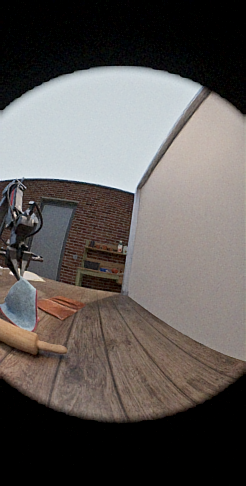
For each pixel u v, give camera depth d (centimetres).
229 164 14.4
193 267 28.2
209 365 6.4
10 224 24.4
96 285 226.5
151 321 33.6
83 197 256.8
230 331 9.6
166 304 35.4
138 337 22.3
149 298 48.4
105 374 8.6
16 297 15.6
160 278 44.3
